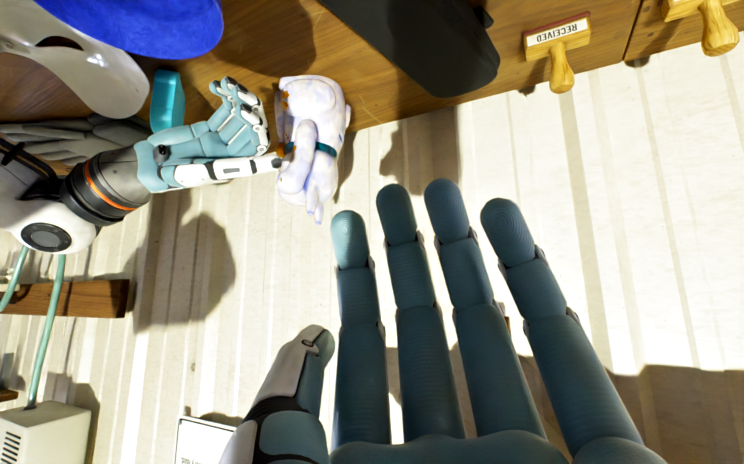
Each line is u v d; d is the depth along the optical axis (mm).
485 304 111
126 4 210
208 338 660
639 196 396
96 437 789
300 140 382
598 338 385
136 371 745
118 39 205
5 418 729
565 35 337
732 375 336
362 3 267
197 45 212
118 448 717
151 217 812
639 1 321
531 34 353
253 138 319
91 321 867
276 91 440
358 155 590
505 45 376
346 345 115
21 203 307
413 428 91
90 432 797
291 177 368
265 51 380
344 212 127
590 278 397
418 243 129
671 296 368
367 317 121
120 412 765
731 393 333
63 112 500
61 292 899
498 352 97
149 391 732
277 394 80
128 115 431
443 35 301
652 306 373
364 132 593
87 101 430
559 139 447
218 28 198
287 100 405
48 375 937
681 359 355
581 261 411
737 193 358
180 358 701
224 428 590
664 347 363
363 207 567
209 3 217
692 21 346
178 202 799
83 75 405
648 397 358
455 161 507
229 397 622
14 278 906
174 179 317
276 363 98
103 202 318
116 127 498
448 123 523
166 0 224
